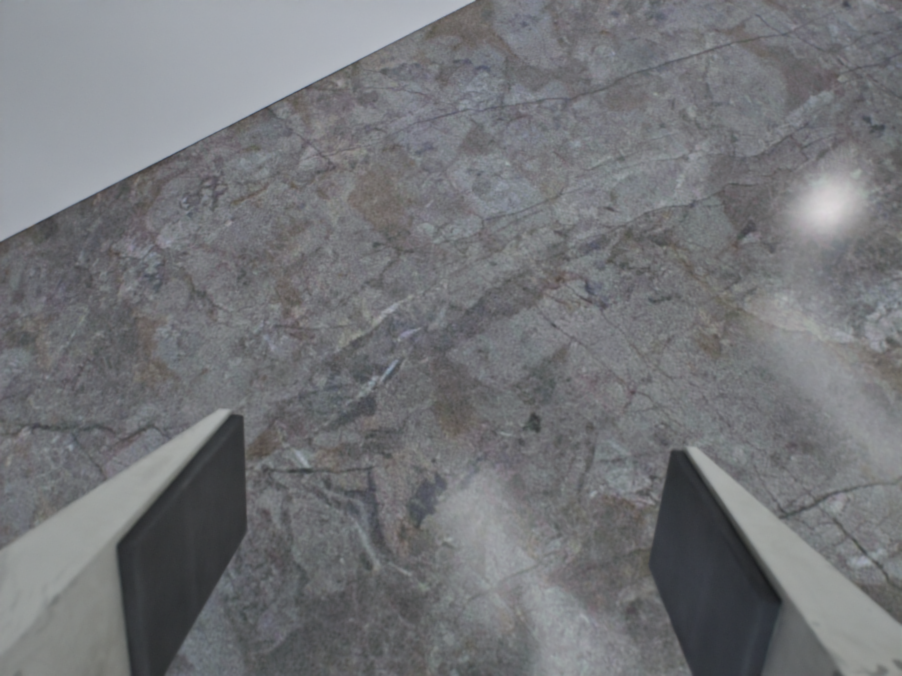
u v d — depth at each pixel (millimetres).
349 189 433
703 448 358
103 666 64
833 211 407
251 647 335
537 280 401
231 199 436
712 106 441
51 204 431
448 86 460
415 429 371
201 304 408
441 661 327
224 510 90
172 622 75
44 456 378
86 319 409
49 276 422
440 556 346
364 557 348
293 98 464
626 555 341
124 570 65
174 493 74
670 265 400
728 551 72
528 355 384
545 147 437
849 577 331
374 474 363
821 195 412
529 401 374
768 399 366
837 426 359
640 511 348
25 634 52
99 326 407
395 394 380
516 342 387
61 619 56
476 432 369
